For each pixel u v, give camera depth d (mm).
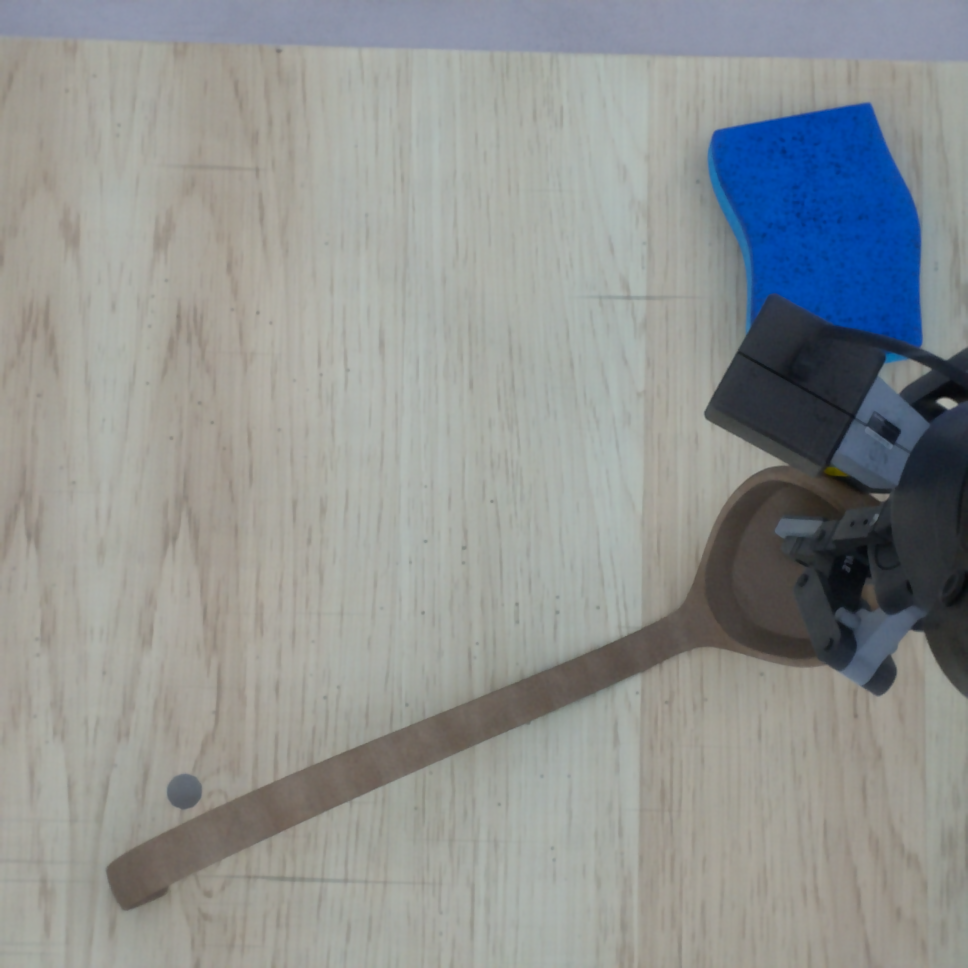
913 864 1043
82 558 1062
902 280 1057
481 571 1063
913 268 1058
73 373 1076
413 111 1096
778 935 1038
